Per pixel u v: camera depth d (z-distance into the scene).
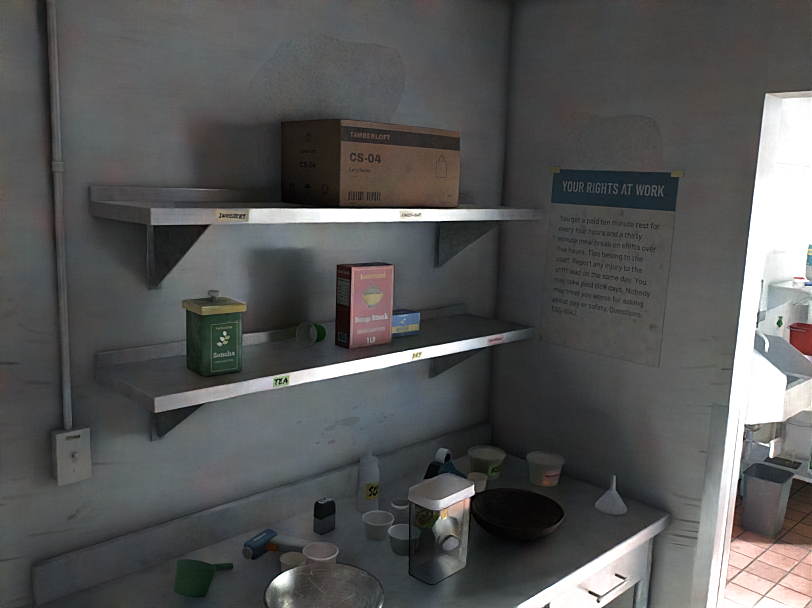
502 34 2.368
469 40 2.265
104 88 1.525
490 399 2.603
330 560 1.708
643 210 2.117
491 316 2.541
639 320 2.157
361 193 1.704
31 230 1.466
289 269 1.918
